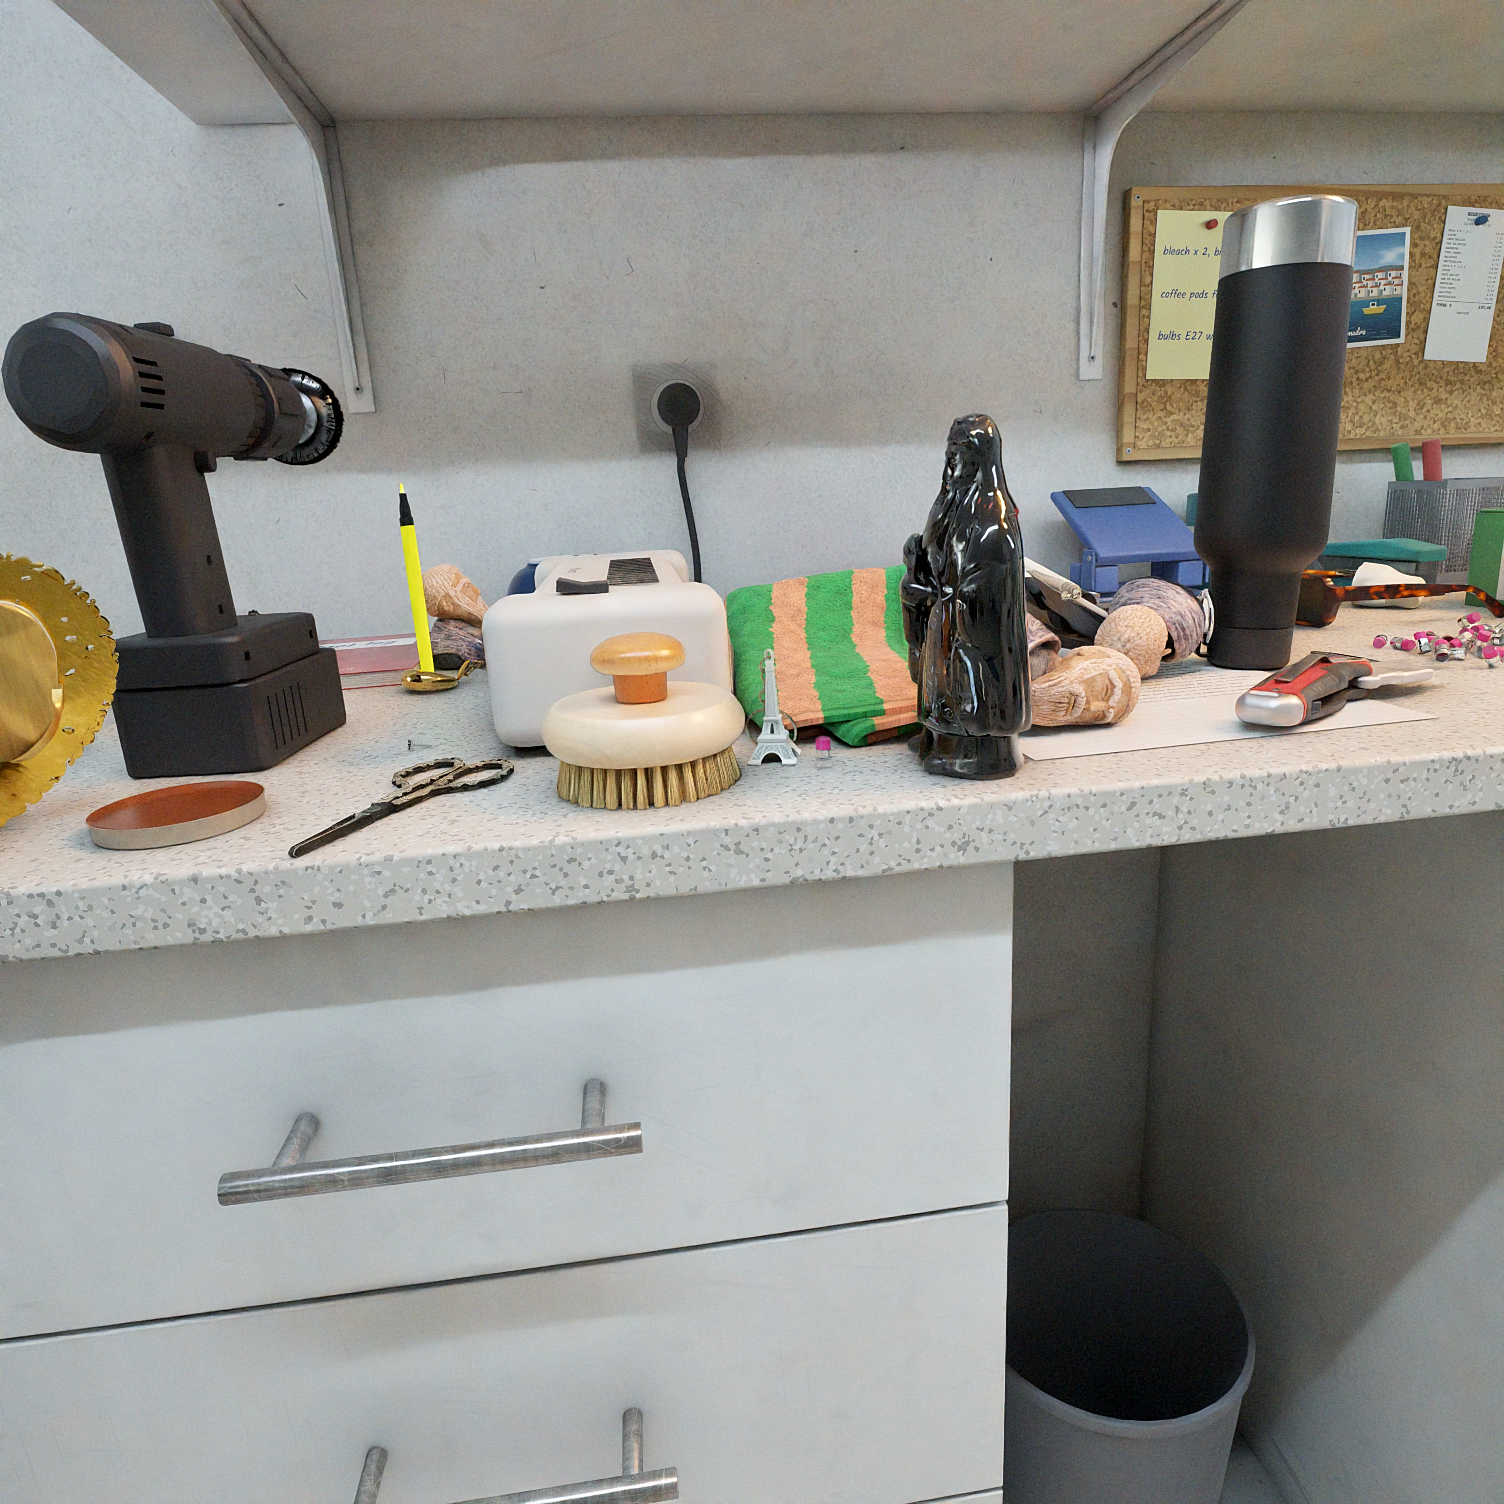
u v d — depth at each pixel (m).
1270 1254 0.948
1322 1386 0.883
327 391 0.626
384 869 0.372
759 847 0.390
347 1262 0.432
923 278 0.911
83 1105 0.398
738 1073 0.434
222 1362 0.437
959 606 0.396
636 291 0.882
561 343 0.884
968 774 0.419
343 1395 0.449
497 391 0.887
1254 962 0.936
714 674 0.491
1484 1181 0.684
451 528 0.912
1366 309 0.955
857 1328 0.479
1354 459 1.012
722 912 0.414
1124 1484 0.771
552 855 0.379
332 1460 0.458
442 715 0.607
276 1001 0.398
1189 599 0.579
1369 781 0.419
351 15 0.639
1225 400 0.571
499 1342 0.453
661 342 0.895
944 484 0.410
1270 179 0.930
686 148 0.858
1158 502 0.929
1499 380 0.993
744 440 0.927
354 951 0.397
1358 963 0.794
